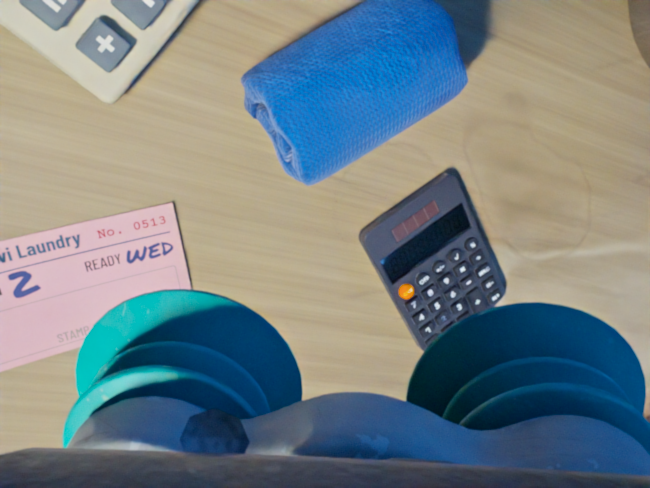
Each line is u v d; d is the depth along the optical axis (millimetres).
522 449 73
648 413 506
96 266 305
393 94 274
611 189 415
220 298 89
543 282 420
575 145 393
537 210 398
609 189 415
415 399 94
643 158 417
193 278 326
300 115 262
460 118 356
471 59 346
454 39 277
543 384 78
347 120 270
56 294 302
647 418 505
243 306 90
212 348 88
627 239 436
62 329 308
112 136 289
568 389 77
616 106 395
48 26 249
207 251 324
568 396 77
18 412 314
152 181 302
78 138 284
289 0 300
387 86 271
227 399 80
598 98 388
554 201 401
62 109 278
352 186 344
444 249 370
